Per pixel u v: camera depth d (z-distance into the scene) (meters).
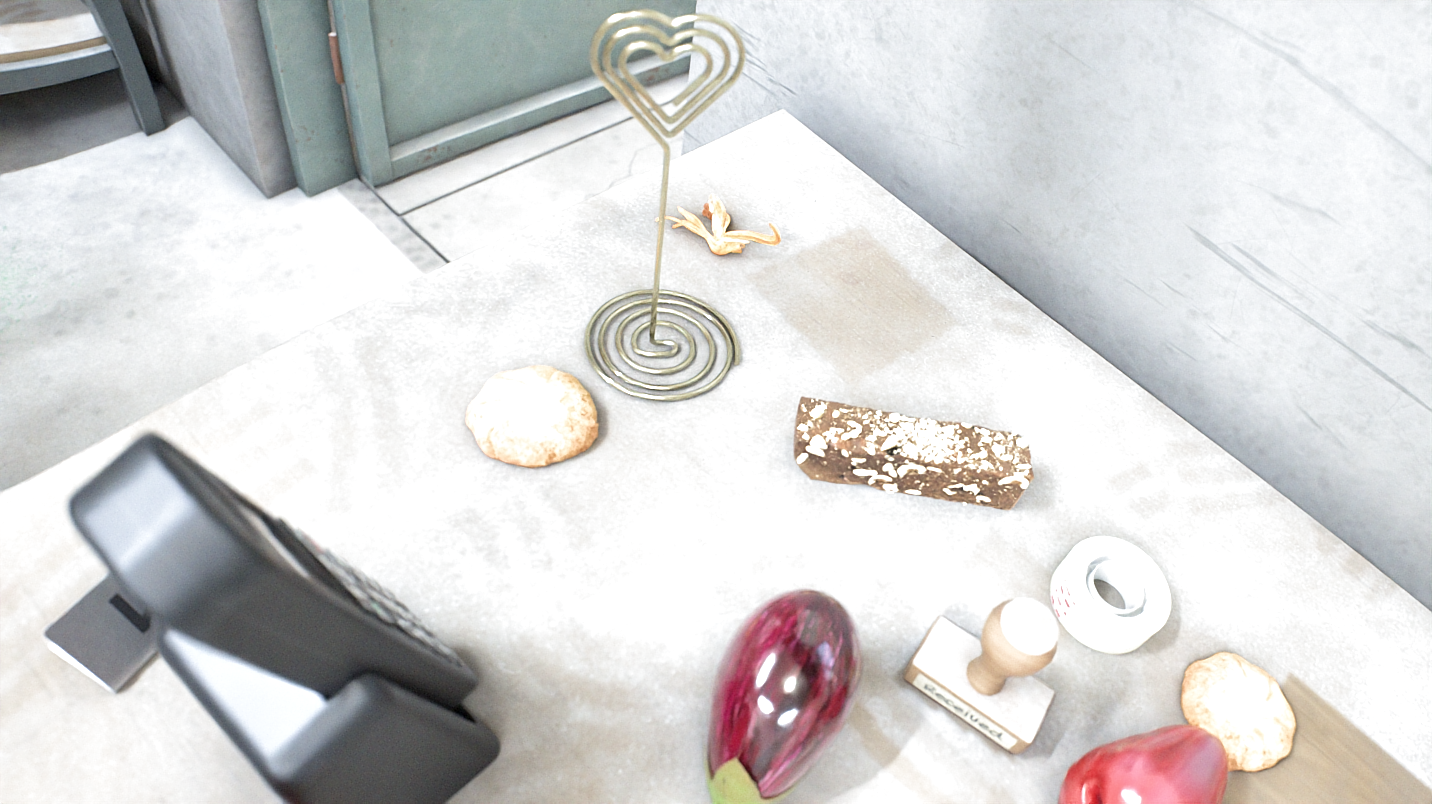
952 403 0.538
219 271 1.479
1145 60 0.499
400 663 0.292
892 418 0.477
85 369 1.324
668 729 0.395
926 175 0.635
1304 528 0.548
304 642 0.242
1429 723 0.491
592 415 0.465
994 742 0.426
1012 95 0.561
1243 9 0.455
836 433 0.465
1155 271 0.562
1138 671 0.466
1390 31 0.418
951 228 0.645
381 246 1.587
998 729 0.412
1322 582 0.528
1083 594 0.461
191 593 0.201
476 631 0.399
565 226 0.543
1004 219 0.612
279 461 0.420
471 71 1.676
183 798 0.334
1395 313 0.485
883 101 0.626
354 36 1.420
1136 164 0.534
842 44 0.623
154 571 0.197
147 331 1.386
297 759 0.264
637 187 0.576
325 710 0.269
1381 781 0.464
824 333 0.545
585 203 0.557
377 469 0.430
